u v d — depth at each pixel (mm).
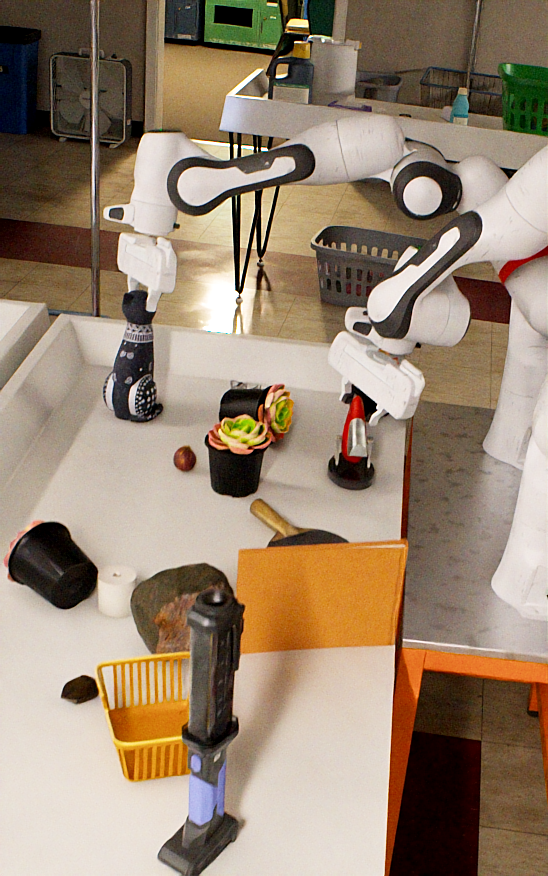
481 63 7330
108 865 1343
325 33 8944
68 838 1370
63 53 7232
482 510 2214
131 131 7502
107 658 1662
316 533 1984
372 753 1557
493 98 7441
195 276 5542
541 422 1721
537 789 2805
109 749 1506
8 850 1344
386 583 1696
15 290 5155
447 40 7272
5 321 2526
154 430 2269
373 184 7338
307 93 4874
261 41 10983
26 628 1699
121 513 1997
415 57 7346
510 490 2294
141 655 1677
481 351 5130
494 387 4809
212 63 10399
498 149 4765
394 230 6533
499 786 2799
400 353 2055
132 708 1562
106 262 5582
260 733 1565
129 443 2213
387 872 2123
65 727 1531
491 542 2118
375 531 2039
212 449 2030
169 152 2086
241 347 2496
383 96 7049
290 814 1445
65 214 6160
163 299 5243
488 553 2085
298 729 1580
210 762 1282
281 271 5733
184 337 2492
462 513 2196
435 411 2564
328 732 1582
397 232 6507
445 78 7400
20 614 1726
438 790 2765
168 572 1629
